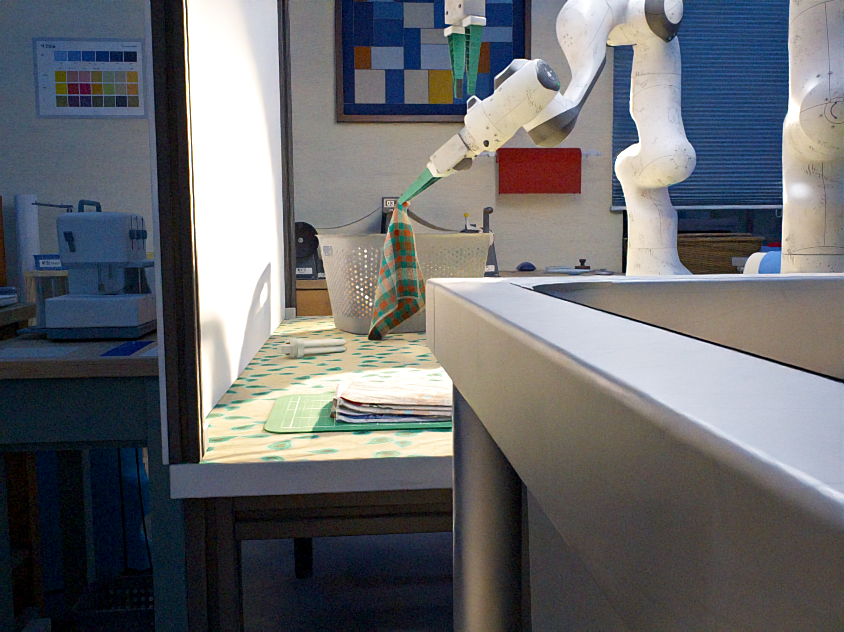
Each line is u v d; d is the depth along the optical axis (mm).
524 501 480
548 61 3532
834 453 89
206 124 1040
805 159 1220
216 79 1126
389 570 2337
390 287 1678
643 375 140
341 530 823
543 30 3517
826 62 1122
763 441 95
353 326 1820
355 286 1789
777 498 82
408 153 3518
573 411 158
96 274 1839
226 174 1203
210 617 831
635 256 1869
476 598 436
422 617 2047
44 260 3074
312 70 3450
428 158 3527
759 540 86
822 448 91
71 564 2015
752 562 88
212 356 1053
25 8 3329
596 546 144
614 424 133
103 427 1514
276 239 2012
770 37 3578
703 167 3601
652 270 1847
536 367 189
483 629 437
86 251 1785
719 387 128
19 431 1502
